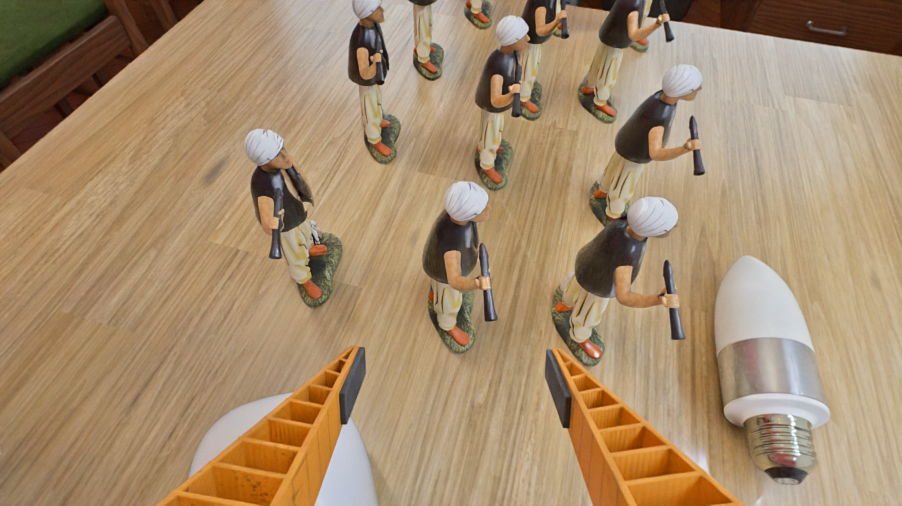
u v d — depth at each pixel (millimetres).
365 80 320
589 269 225
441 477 242
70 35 980
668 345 287
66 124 390
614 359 281
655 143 266
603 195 344
